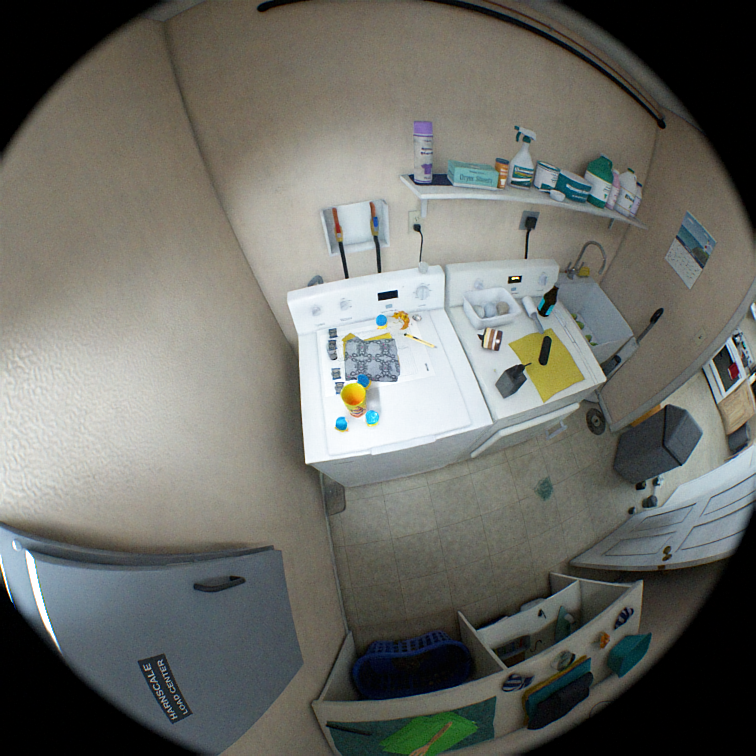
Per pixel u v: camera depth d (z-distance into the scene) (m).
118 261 0.311
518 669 0.314
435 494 1.535
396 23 0.256
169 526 0.335
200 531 0.416
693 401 1.275
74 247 0.196
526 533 1.276
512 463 1.556
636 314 1.105
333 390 0.964
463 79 0.447
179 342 0.514
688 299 0.580
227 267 0.822
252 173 0.710
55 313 0.176
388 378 0.953
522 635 0.659
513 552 1.226
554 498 1.355
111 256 0.291
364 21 0.250
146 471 0.330
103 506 0.209
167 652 0.102
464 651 0.714
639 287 1.014
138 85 0.159
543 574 1.076
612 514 1.135
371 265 1.183
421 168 0.692
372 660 0.921
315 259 1.104
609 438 1.465
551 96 0.407
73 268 0.203
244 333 0.918
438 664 0.827
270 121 0.556
